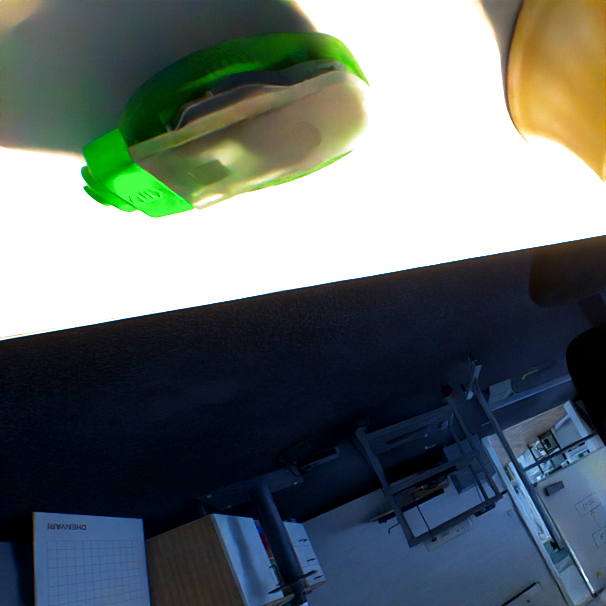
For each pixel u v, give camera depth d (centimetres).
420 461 390.1
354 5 10.2
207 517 199.5
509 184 18.8
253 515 280.8
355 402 188.3
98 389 100.7
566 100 13.5
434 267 123.3
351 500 390.2
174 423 130.7
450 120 14.3
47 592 134.2
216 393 127.1
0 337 13.4
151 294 14.8
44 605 132.0
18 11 7.8
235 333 106.6
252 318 104.7
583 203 23.2
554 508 208.9
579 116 13.6
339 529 377.6
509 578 421.2
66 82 8.9
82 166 10.4
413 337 158.0
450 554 407.5
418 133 14.2
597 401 87.7
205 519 198.9
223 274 15.5
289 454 207.5
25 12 7.8
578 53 12.4
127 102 9.7
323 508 378.5
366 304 123.4
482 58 12.9
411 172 15.5
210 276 15.3
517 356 247.3
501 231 21.8
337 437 220.0
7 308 12.7
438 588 391.5
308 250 16.5
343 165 13.9
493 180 18.0
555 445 793.6
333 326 125.3
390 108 12.9
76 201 11.0
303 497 304.4
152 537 188.8
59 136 9.7
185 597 185.4
